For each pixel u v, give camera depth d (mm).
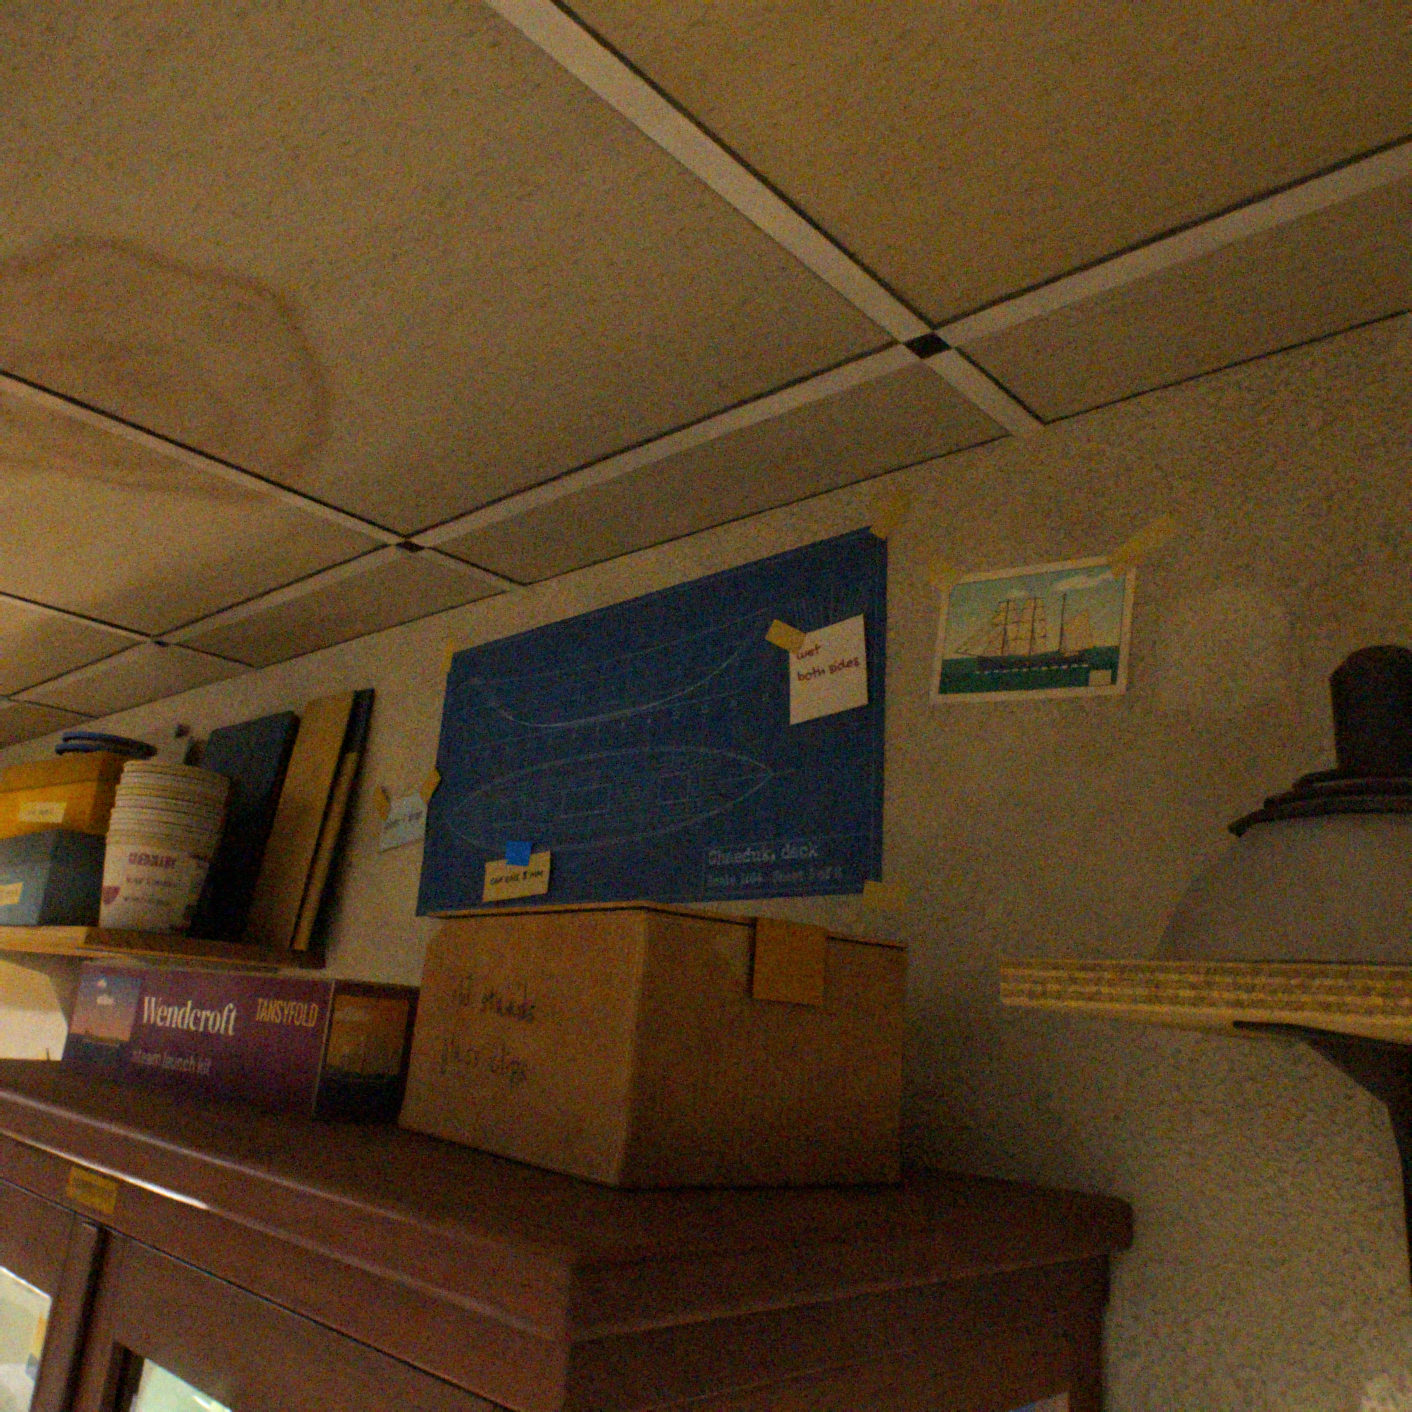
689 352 808
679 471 982
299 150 647
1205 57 538
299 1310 496
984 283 709
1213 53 535
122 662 1710
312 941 1335
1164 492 781
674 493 1023
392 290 767
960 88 567
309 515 1137
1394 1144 600
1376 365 707
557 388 869
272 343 842
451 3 544
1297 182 625
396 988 770
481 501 1074
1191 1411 632
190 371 890
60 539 1257
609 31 552
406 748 1357
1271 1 507
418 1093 696
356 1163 539
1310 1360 601
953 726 849
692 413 888
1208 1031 594
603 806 1090
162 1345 581
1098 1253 627
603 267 725
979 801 818
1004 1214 567
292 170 663
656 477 996
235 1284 551
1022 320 738
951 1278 526
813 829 912
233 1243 544
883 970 649
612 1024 555
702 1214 477
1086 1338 646
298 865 1375
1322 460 715
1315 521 708
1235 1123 654
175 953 1238
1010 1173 735
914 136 599
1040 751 796
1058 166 611
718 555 1071
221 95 612
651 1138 539
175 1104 735
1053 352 772
